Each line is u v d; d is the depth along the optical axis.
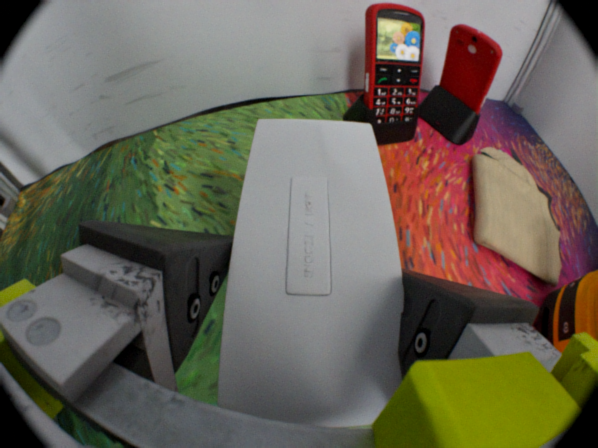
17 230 0.168
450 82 0.206
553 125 0.237
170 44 0.169
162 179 0.200
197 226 0.177
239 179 0.199
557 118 0.223
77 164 0.218
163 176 0.202
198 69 0.206
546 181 0.217
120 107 0.200
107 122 0.211
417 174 0.206
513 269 0.158
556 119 0.226
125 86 0.183
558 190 0.211
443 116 0.229
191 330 0.057
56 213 0.182
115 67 0.160
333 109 0.251
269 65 0.225
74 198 0.191
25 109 0.129
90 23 0.108
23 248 0.157
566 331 0.090
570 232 0.177
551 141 0.253
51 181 0.206
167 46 0.169
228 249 0.082
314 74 0.242
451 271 0.160
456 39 0.156
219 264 0.074
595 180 0.179
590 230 0.179
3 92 0.093
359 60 0.239
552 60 0.186
